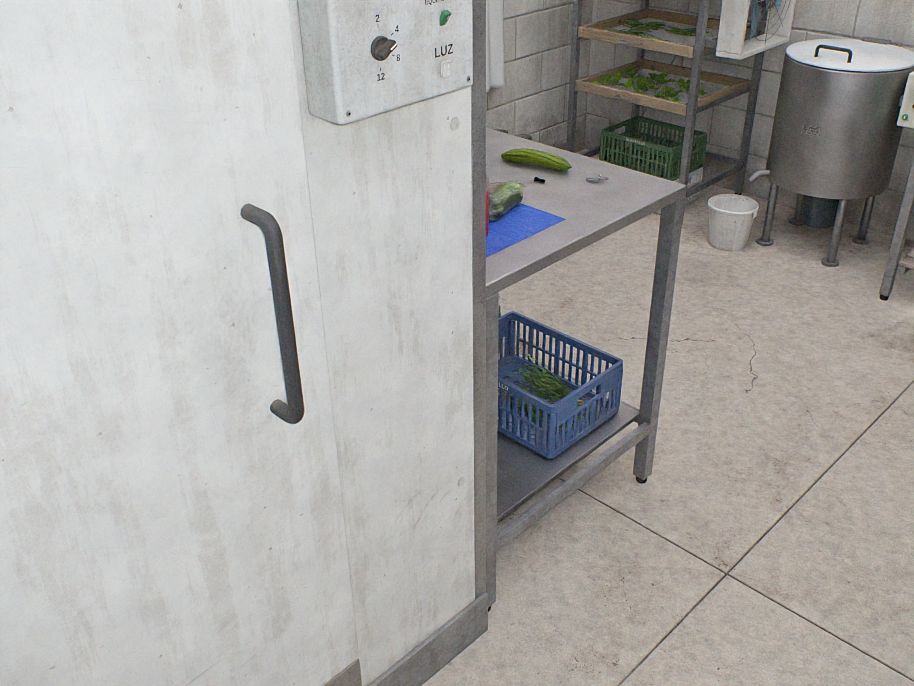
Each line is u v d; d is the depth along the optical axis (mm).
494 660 2062
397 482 1695
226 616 1373
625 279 3669
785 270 3719
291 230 1199
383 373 1555
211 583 1325
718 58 4261
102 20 925
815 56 3458
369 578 1739
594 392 2521
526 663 2054
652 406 2430
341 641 1612
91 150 965
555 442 2288
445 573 1932
